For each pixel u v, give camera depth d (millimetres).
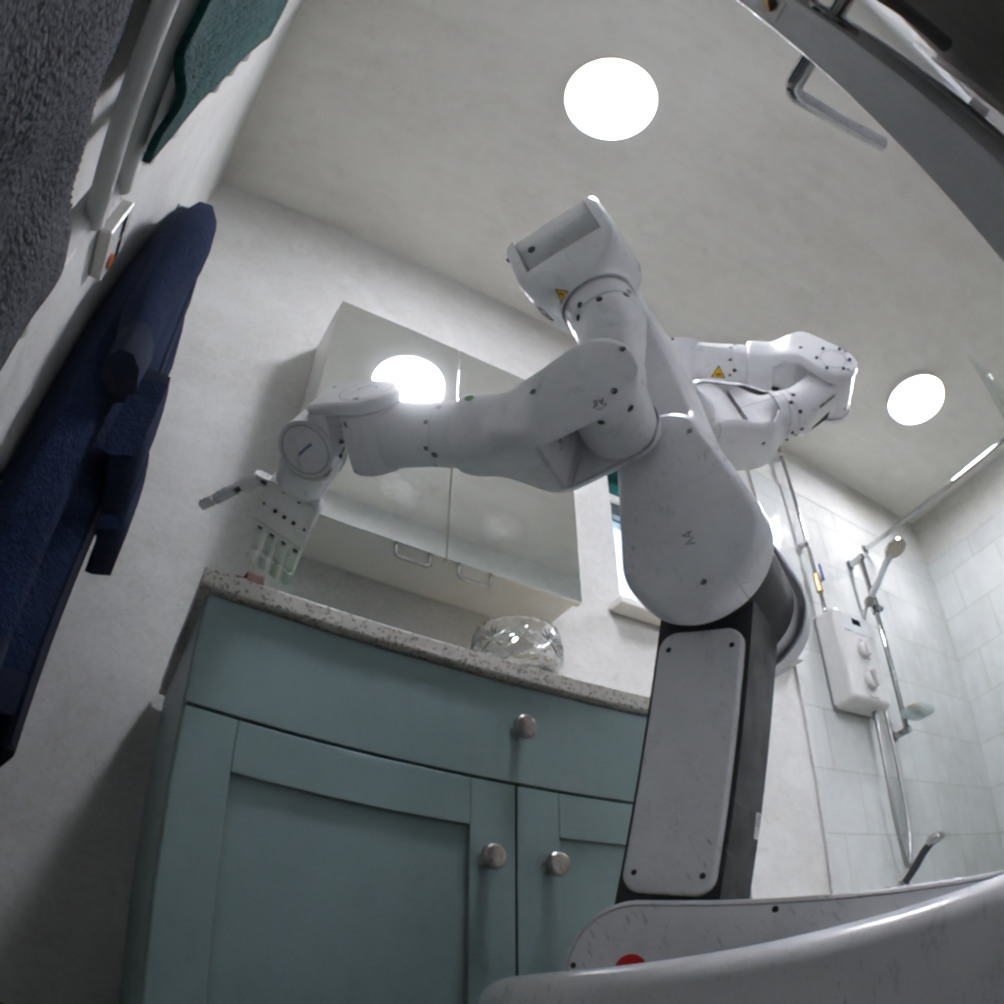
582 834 961
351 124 1910
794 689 2053
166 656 1199
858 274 2257
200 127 1243
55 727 1014
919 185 1976
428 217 2153
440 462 858
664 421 868
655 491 817
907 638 2597
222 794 751
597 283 845
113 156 508
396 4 1640
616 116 1851
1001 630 2616
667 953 536
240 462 1517
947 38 500
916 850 1924
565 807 975
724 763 655
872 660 2186
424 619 1542
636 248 2232
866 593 2597
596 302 832
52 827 919
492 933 810
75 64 269
